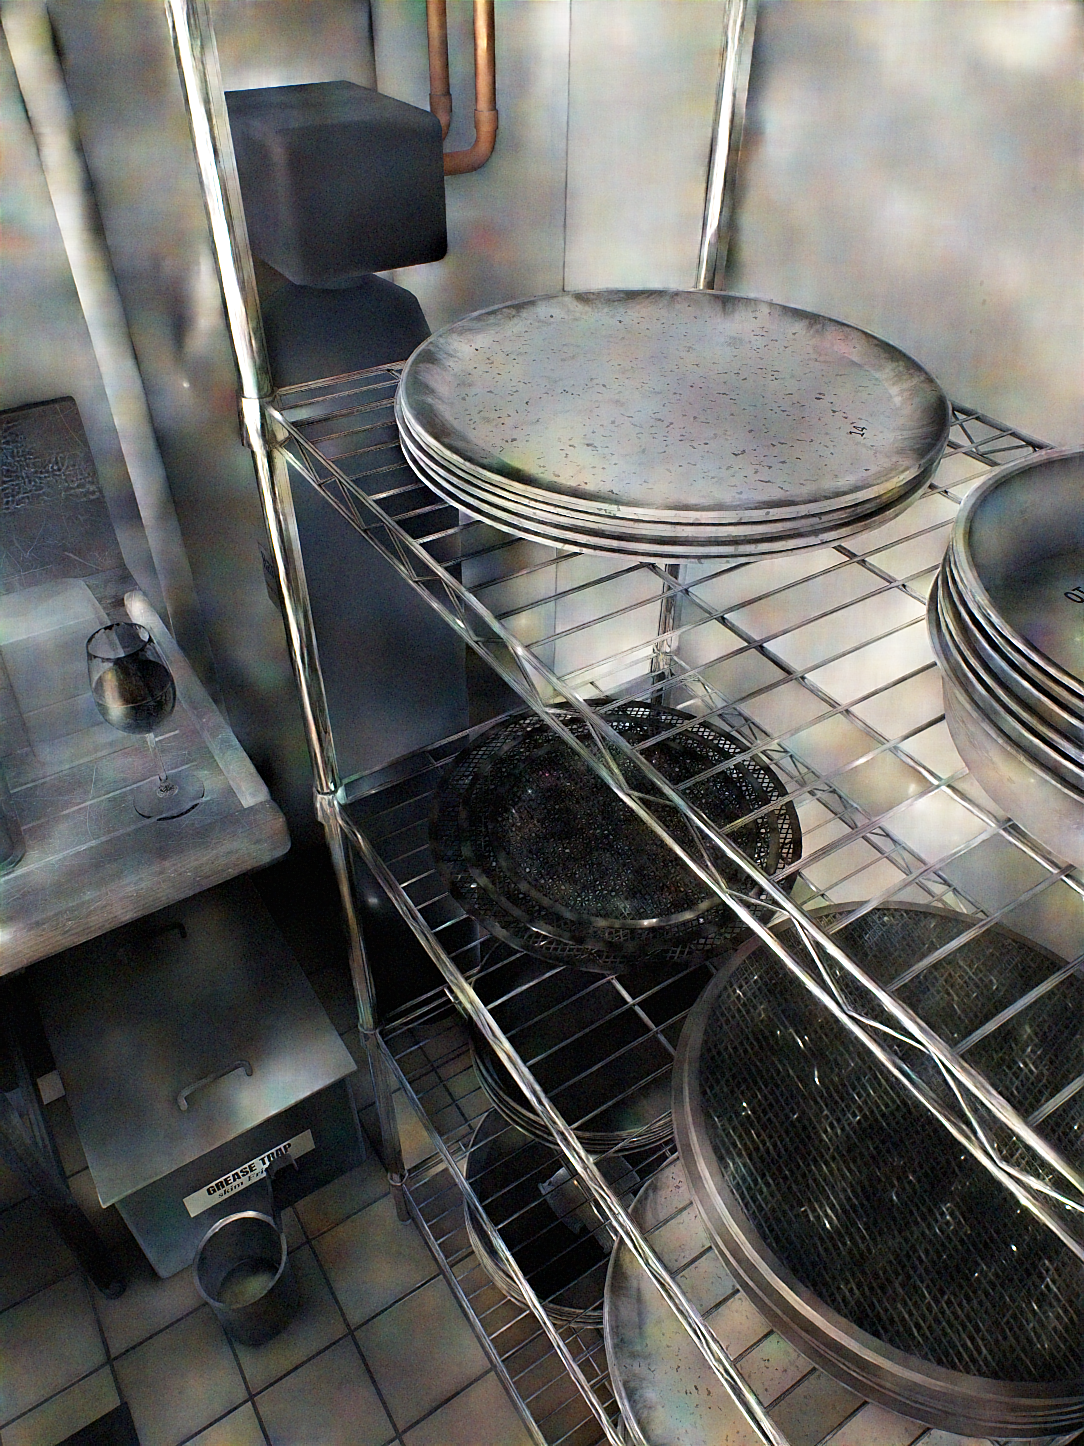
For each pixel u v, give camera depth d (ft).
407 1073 6.095
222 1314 4.743
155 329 4.423
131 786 3.794
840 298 2.710
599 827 3.122
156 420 4.647
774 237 2.825
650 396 2.191
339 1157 5.480
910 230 2.463
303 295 3.645
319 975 6.608
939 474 2.645
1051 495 1.600
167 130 4.026
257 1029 5.168
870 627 3.050
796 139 2.647
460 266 4.314
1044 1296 1.999
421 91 4.081
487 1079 3.742
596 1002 4.090
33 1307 5.108
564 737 1.648
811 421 2.107
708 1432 3.039
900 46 2.318
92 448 4.560
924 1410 1.964
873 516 1.890
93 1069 4.990
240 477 5.034
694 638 3.842
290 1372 4.907
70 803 3.732
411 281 4.738
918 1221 2.127
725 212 2.813
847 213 2.597
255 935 5.606
